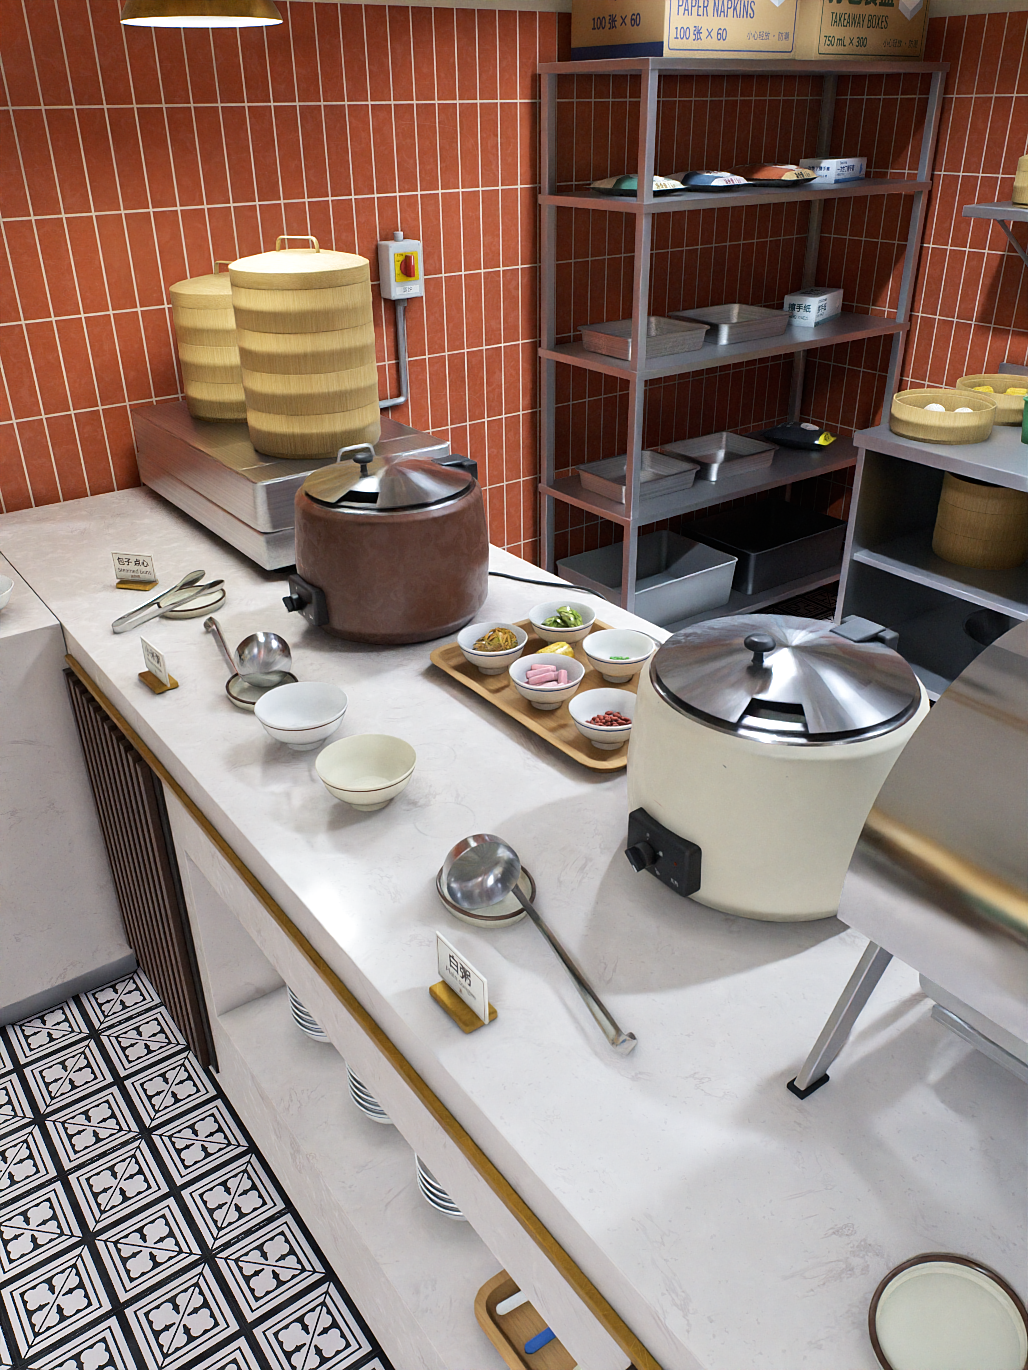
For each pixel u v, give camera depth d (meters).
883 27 3.030
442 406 3.133
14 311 2.381
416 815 1.417
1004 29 3.070
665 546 3.792
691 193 2.973
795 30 2.832
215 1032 1.905
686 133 3.280
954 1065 1.039
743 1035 1.077
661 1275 0.857
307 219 2.691
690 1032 1.081
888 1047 1.060
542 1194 0.942
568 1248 0.930
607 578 3.689
